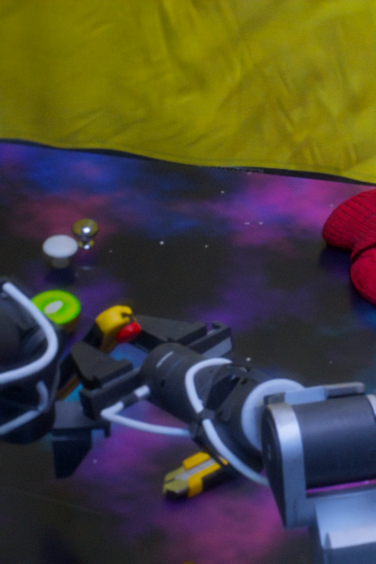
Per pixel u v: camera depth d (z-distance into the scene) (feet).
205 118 6.674
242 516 5.238
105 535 5.117
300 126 6.719
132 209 6.513
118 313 4.785
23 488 5.244
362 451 3.535
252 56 6.527
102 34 6.522
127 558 5.050
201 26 6.428
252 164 6.833
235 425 4.190
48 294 5.858
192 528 5.175
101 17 6.477
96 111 6.733
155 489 5.296
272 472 3.563
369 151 6.739
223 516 5.230
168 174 6.733
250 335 5.961
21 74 6.652
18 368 4.195
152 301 6.063
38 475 5.296
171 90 6.611
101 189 6.603
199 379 4.472
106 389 4.570
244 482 5.360
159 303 6.058
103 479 5.310
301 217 6.580
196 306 6.064
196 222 6.485
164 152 6.793
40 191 6.551
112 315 4.775
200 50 6.490
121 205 6.528
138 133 6.768
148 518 5.192
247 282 6.208
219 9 6.386
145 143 6.788
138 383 4.637
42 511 5.172
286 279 6.246
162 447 5.454
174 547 5.104
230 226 6.485
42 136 6.805
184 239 6.387
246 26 6.444
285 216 6.575
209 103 6.633
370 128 6.674
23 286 6.061
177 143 6.755
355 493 3.532
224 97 6.623
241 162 6.820
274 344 5.933
